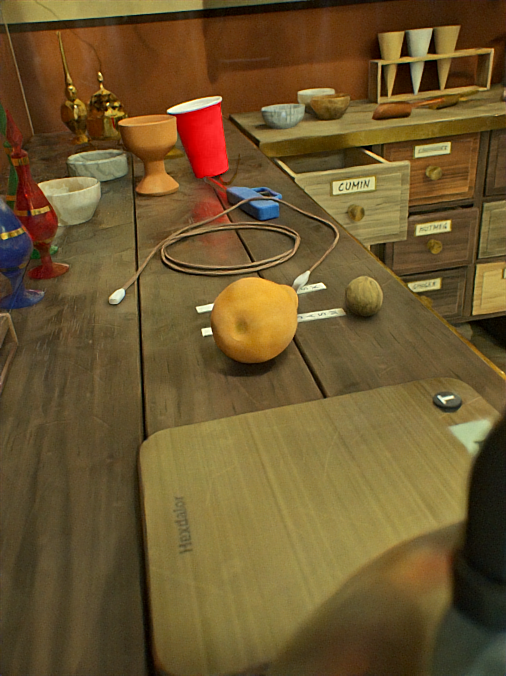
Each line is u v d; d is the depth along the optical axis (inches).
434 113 57.68
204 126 39.54
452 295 63.78
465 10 68.31
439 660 4.91
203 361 19.43
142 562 12.36
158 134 36.58
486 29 69.64
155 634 10.09
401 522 11.82
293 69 67.62
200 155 40.57
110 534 13.11
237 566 11.18
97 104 50.69
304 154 59.46
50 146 57.88
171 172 44.27
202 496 12.88
